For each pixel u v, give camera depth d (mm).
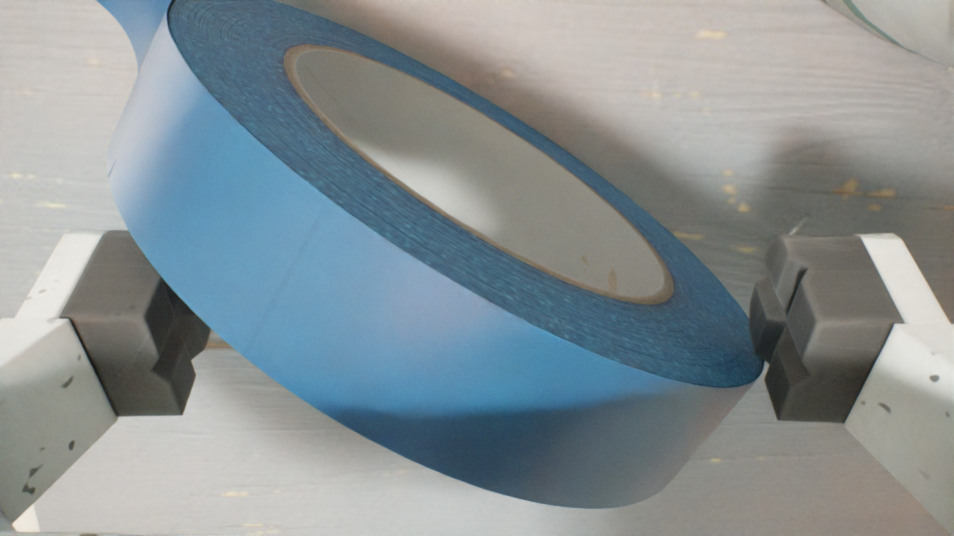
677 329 101
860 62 163
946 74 165
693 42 160
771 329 103
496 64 160
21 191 166
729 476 207
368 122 142
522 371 78
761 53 162
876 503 213
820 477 208
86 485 199
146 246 87
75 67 156
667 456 95
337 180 80
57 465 94
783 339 99
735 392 96
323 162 82
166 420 192
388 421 80
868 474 209
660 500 209
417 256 75
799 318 93
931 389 85
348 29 146
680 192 173
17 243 171
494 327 76
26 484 91
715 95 165
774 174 173
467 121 147
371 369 79
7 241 171
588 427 84
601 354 80
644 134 168
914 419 89
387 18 156
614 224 139
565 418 82
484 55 159
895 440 92
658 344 92
